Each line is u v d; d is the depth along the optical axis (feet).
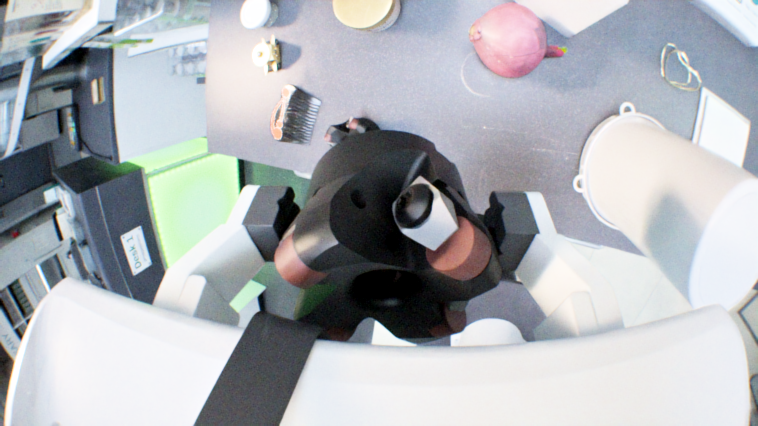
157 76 2.907
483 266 0.202
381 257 0.210
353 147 0.274
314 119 1.215
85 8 0.626
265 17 1.012
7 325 3.611
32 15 0.372
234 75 1.265
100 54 2.144
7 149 1.353
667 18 0.558
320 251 0.190
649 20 0.602
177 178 3.865
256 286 6.448
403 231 0.222
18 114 1.300
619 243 0.950
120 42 1.555
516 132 0.968
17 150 9.377
